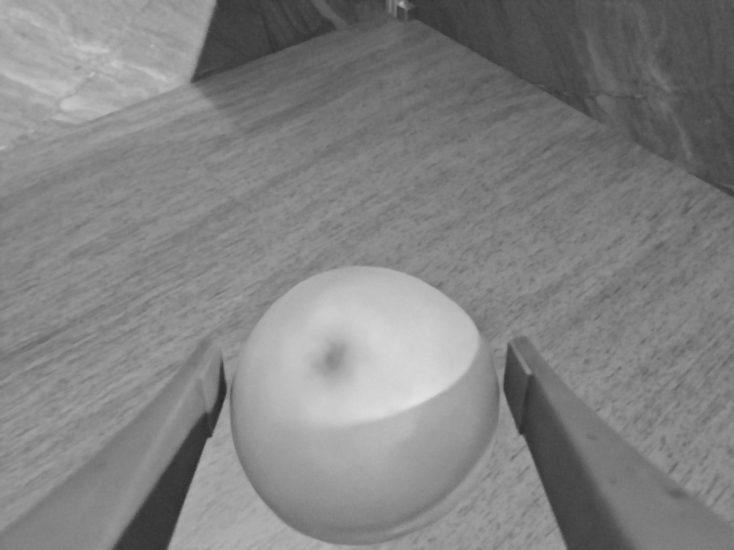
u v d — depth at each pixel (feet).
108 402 1.668
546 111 2.699
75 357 1.769
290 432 0.352
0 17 2.128
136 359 1.766
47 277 1.985
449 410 0.361
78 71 2.442
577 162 2.442
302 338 0.382
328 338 0.377
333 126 2.603
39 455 1.559
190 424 0.349
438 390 0.358
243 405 0.384
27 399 1.672
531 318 1.885
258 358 0.391
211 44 2.773
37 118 2.458
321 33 3.174
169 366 1.751
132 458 0.285
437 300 0.411
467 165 2.422
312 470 0.346
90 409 1.652
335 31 3.217
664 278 2.007
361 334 0.369
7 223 2.162
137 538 0.267
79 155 2.444
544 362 0.374
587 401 1.684
